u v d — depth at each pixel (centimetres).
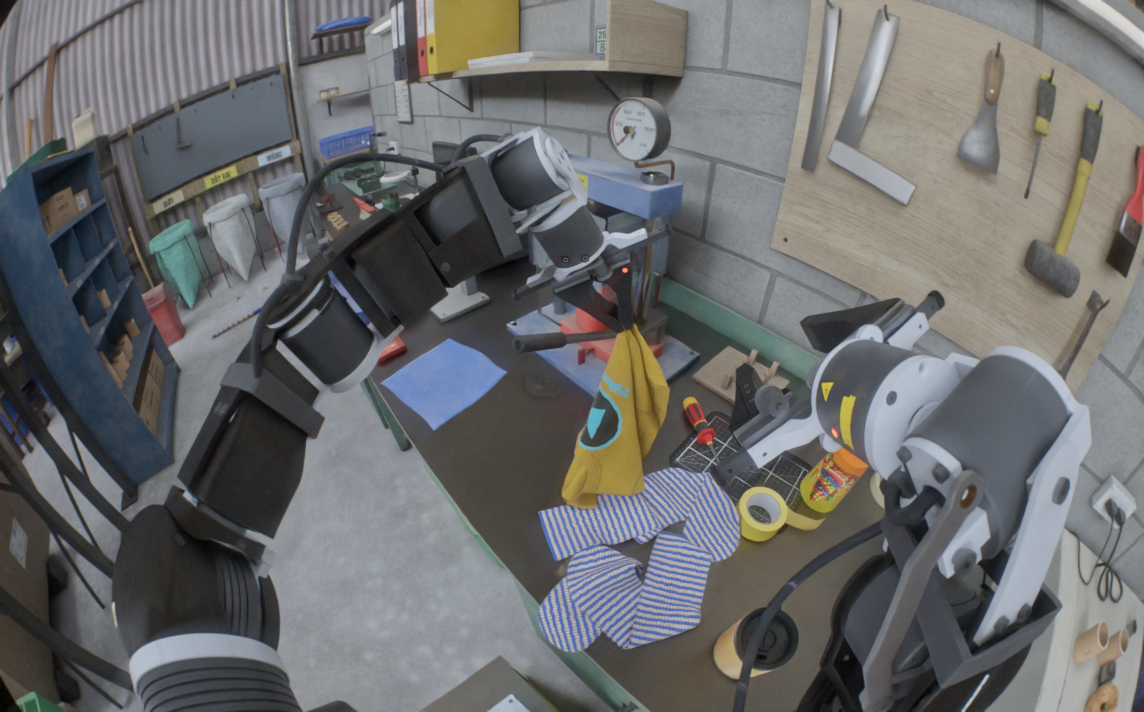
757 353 85.5
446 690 89.7
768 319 88.0
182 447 145.4
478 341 93.3
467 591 117.5
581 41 87.9
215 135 236.5
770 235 78.5
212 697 7.4
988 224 41.5
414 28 97.8
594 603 47.9
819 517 57.7
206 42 180.4
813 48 50.6
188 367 195.7
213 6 160.7
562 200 35.9
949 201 45.8
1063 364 35.6
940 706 5.7
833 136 57.0
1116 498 24.0
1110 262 21.6
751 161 73.7
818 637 41.9
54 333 64.5
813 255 71.2
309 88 288.7
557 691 92.8
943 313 54.1
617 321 43.5
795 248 73.6
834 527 55.9
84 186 88.8
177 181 226.7
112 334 139.4
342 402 182.3
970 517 7.4
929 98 40.2
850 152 53.4
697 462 67.4
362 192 194.5
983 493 7.0
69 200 71.2
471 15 87.5
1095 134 16.5
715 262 92.7
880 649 7.4
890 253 58.6
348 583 113.2
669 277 105.9
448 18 84.0
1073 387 34.3
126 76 129.3
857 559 50.6
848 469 51.7
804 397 80.2
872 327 17.7
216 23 175.9
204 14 159.4
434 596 114.7
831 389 16.6
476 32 91.9
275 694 10.5
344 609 105.3
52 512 42.5
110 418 100.0
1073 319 32.3
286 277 19.9
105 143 135.0
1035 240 33.3
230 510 15.6
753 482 63.7
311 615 100.6
